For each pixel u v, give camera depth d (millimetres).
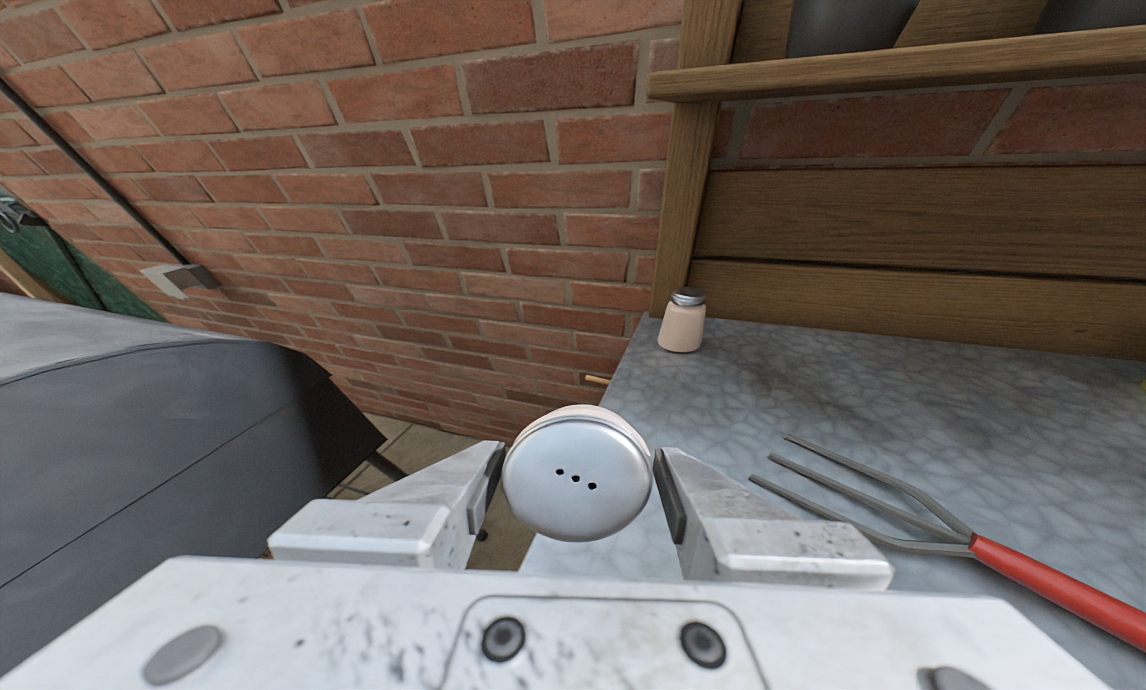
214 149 652
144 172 766
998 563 221
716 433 349
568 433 90
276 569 51
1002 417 349
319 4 430
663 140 424
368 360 1104
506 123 464
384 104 495
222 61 520
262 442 404
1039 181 327
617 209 505
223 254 910
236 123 597
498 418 1132
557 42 387
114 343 298
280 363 400
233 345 355
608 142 443
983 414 354
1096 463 301
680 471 92
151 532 330
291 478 445
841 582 57
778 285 479
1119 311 382
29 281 947
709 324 533
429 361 992
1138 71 251
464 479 85
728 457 324
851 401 378
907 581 233
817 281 459
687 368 442
